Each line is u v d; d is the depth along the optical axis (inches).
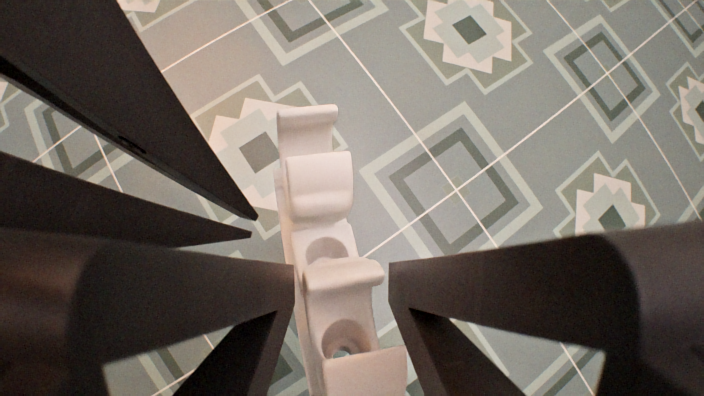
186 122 2.84
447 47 10.21
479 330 8.65
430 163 9.42
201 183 3.05
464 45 10.28
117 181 8.63
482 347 8.56
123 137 2.58
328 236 4.29
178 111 2.77
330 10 10.14
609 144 10.09
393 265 3.74
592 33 10.95
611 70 10.70
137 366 7.76
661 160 10.20
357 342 4.05
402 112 9.65
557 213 9.46
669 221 9.77
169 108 2.71
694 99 10.95
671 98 10.80
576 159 9.86
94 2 2.11
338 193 3.95
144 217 2.69
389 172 9.28
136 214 2.64
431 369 2.69
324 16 10.08
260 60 9.63
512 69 10.27
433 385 2.64
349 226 4.38
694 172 10.27
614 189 9.79
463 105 9.86
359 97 9.64
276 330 3.17
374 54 9.95
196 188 3.30
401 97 9.74
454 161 9.49
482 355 2.71
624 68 10.80
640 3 11.65
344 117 9.48
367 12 10.23
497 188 9.45
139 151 2.69
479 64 10.19
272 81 9.53
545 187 9.58
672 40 11.45
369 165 9.27
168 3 9.81
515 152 9.71
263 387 2.74
